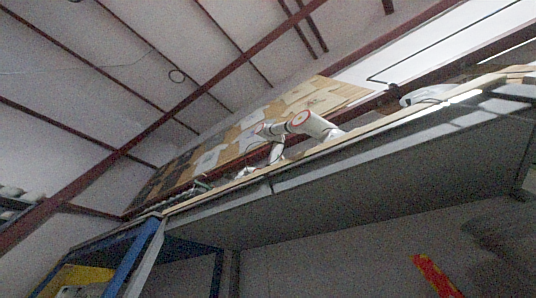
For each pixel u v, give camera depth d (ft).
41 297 5.514
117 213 10.750
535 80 1.514
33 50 12.272
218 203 2.627
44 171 9.468
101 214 9.627
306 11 10.758
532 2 4.749
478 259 2.040
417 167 1.740
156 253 2.687
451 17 6.655
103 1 10.901
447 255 2.200
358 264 2.642
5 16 10.959
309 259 3.088
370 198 2.204
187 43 12.827
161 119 14.956
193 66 13.926
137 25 11.855
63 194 8.781
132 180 12.862
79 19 11.375
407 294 2.148
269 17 12.218
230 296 3.193
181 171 9.665
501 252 1.367
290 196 2.124
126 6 11.155
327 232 3.148
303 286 2.834
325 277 2.755
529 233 1.214
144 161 14.044
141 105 15.743
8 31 11.459
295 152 5.830
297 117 2.526
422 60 5.637
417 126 1.648
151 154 15.818
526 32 3.759
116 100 15.226
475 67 4.091
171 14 11.626
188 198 7.041
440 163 1.700
